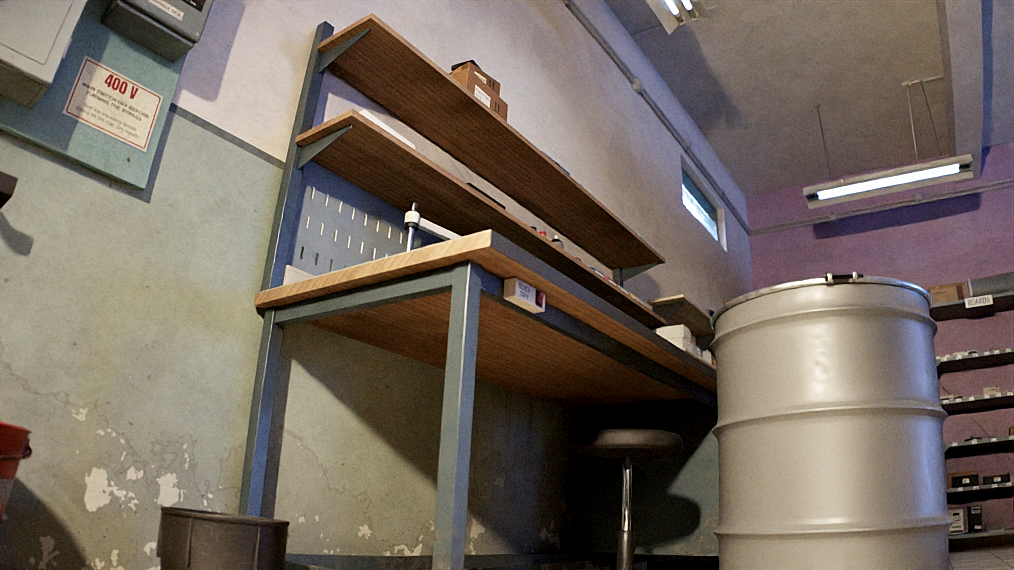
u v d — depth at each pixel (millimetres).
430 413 2062
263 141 1666
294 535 1566
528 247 2297
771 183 5911
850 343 1413
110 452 1215
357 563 1645
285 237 1626
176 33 1325
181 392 1379
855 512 1295
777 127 5045
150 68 1364
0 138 1087
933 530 1284
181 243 1430
